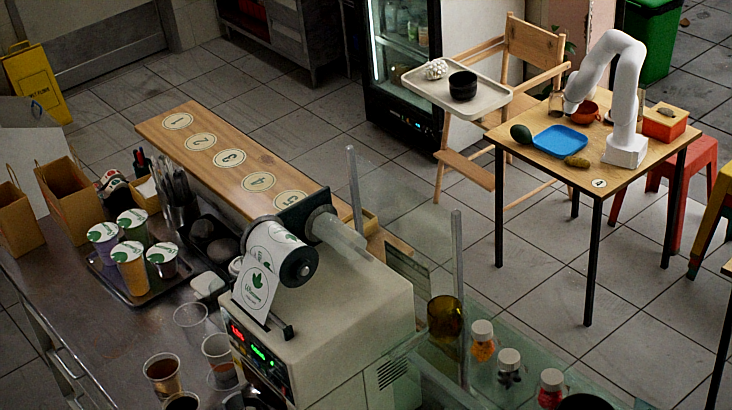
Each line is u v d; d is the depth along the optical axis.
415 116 4.639
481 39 4.436
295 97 5.396
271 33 5.488
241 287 2.026
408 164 4.748
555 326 3.739
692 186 4.397
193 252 2.908
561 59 3.906
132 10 5.753
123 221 2.864
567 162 3.395
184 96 5.519
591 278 3.551
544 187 4.208
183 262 2.848
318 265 2.115
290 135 5.069
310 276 1.984
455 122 4.589
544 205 4.378
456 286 2.076
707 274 3.905
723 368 3.488
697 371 3.487
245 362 2.100
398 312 2.050
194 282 2.720
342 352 1.978
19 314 4.079
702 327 3.665
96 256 2.924
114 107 5.486
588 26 4.330
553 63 3.952
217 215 3.053
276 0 5.262
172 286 2.759
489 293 3.927
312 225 2.127
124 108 5.466
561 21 4.452
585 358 3.588
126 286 2.799
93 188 2.914
